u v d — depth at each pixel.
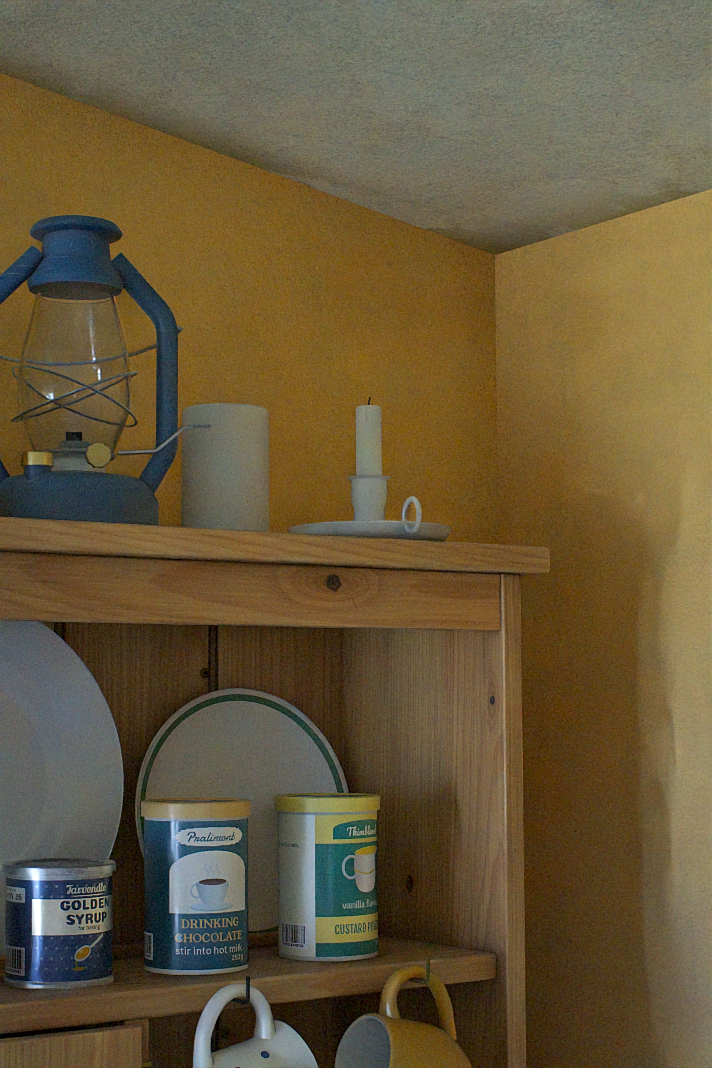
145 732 1.532
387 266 1.729
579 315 1.702
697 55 1.333
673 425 1.598
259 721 1.587
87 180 1.556
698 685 1.560
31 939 1.292
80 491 1.322
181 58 1.448
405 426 1.727
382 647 1.604
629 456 1.640
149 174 1.591
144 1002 1.283
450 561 1.429
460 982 1.442
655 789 1.595
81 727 1.472
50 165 1.537
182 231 1.605
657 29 1.301
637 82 1.389
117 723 1.518
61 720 1.465
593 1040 1.643
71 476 1.329
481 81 1.422
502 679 1.473
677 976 1.564
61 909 1.292
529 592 1.741
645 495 1.622
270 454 1.640
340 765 1.613
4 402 1.497
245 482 1.458
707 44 1.314
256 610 1.347
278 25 1.370
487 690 1.487
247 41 1.403
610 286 1.670
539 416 1.741
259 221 1.652
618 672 1.639
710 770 1.545
